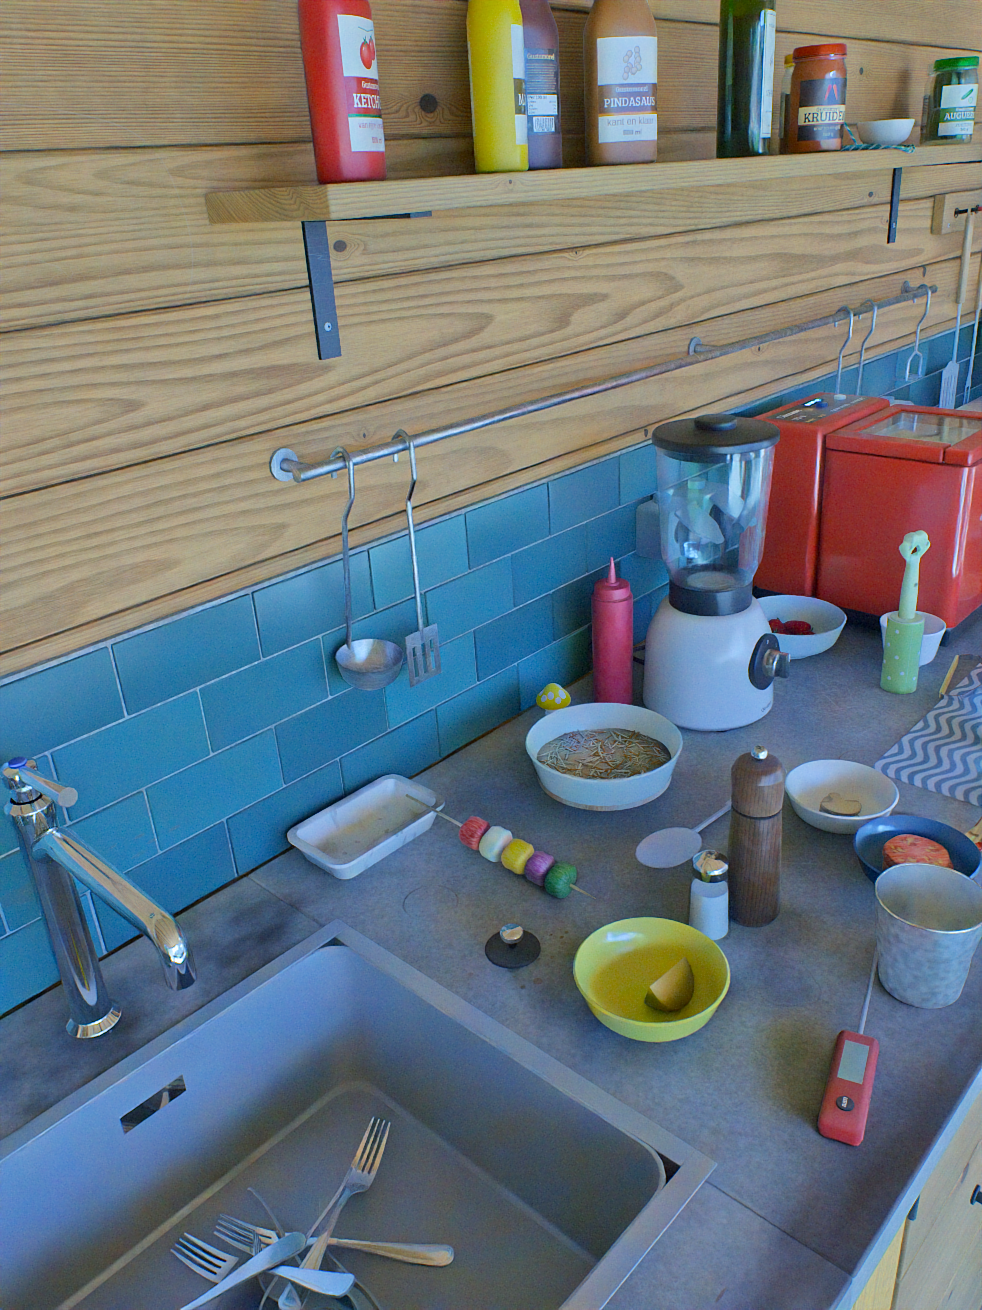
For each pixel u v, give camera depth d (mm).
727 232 1465
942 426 1556
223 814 1041
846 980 891
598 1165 804
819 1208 699
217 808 1033
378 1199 922
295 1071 987
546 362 1253
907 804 1125
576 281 1253
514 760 1260
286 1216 912
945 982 835
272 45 885
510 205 1140
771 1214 698
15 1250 799
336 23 776
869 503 1443
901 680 1345
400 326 1068
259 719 1045
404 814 1156
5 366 790
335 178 822
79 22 767
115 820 948
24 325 795
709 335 1497
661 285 1381
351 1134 987
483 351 1166
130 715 938
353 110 804
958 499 1358
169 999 921
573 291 1253
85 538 872
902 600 1315
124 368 860
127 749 939
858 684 1385
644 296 1360
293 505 1024
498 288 1158
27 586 845
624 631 1312
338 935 983
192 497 938
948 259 2093
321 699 1101
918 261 1964
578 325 1276
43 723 873
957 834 1007
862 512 1454
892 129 1523
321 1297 843
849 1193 708
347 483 1068
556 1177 854
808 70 1301
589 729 1234
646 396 1419
